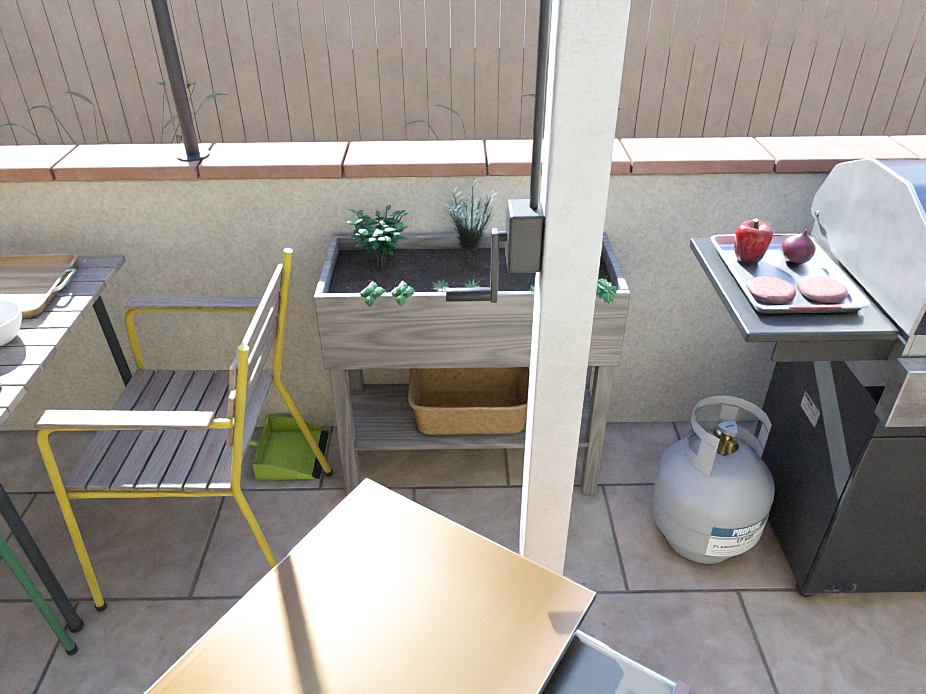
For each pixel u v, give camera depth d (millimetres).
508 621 1069
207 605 1962
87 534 2166
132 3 4139
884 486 1660
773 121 4582
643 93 4465
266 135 4588
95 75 4365
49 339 1715
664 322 2321
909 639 1864
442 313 1859
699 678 1782
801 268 1647
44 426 1567
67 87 4403
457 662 1016
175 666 1014
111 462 1789
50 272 1970
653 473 2355
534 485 1429
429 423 2153
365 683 992
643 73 4396
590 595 1104
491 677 998
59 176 2004
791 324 1463
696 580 2016
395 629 1059
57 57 4303
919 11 4213
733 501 1877
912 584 1869
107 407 2495
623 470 2367
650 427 2538
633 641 1865
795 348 1485
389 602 1097
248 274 2202
